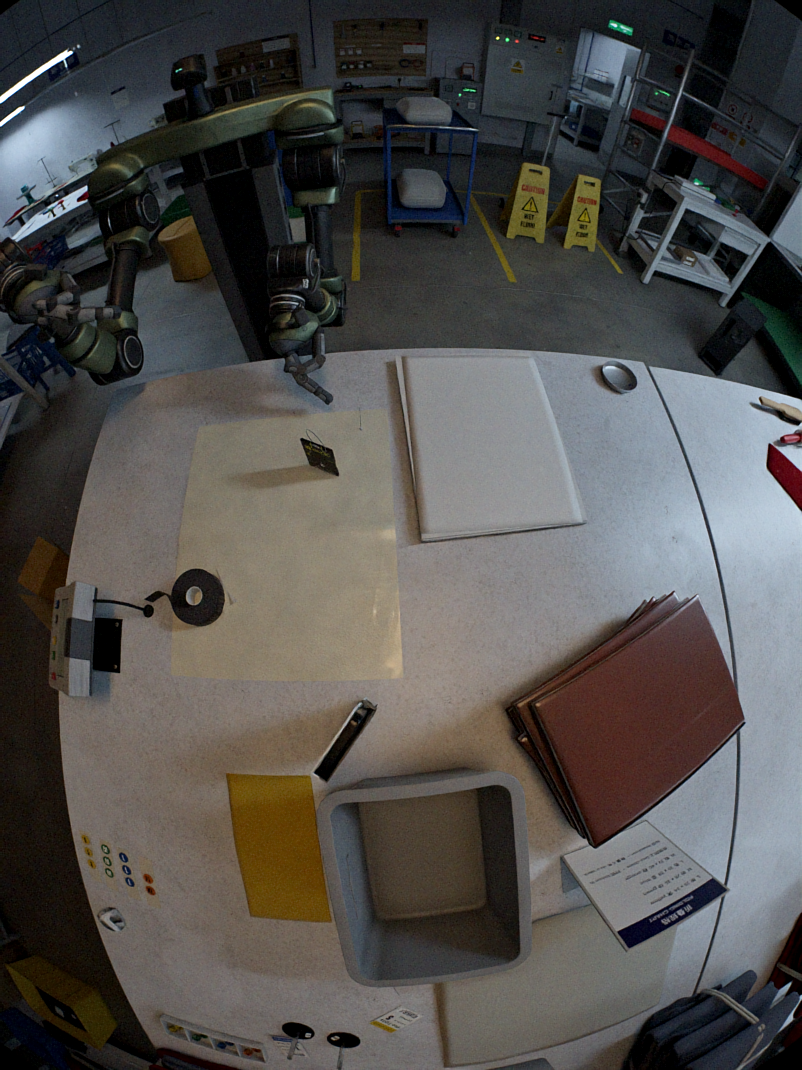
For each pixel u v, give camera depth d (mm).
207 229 778
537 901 384
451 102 2450
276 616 541
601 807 343
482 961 265
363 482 614
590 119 3670
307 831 432
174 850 405
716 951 266
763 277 2241
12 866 840
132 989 250
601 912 273
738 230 1521
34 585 1226
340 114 2771
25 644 1328
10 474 1668
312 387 610
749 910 294
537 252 2286
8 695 1224
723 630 524
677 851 321
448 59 2105
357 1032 269
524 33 1556
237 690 504
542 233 2268
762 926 259
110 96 1660
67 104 1435
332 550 576
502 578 563
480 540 583
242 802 442
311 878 404
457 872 408
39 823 1000
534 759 441
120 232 554
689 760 353
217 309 2045
